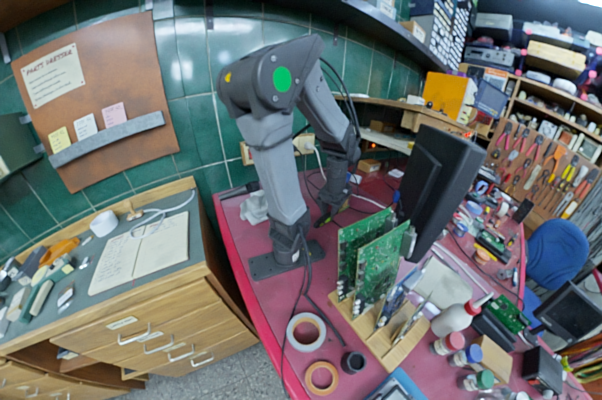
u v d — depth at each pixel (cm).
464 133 74.3
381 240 24.0
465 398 17.1
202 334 48.4
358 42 52.7
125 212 47.4
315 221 55.1
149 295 28.4
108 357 28.2
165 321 36.1
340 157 39.4
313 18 39.3
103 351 26.1
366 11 32.6
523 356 18.8
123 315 25.9
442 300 33.1
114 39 15.8
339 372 24.3
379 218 29.1
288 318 31.8
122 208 45.9
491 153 94.2
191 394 62.8
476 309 20.6
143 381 59.4
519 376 16.0
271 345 27.6
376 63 63.8
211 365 77.5
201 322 44.0
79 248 32.2
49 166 21.0
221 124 52.6
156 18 19.2
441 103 66.8
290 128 20.2
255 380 74.8
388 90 79.1
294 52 12.5
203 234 43.7
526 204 56.3
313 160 86.0
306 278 39.1
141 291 26.7
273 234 38.0
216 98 45.8
